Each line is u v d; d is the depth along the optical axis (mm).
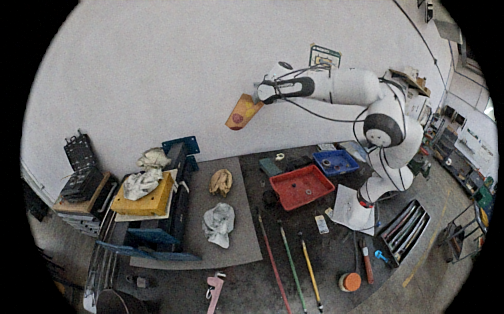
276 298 334
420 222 430
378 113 215
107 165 759
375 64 757
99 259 263
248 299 332
